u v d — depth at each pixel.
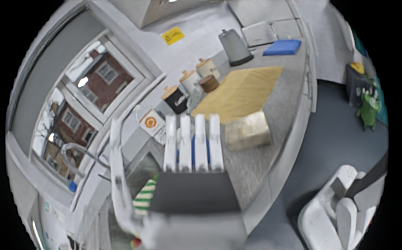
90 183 0.512
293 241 0.463
